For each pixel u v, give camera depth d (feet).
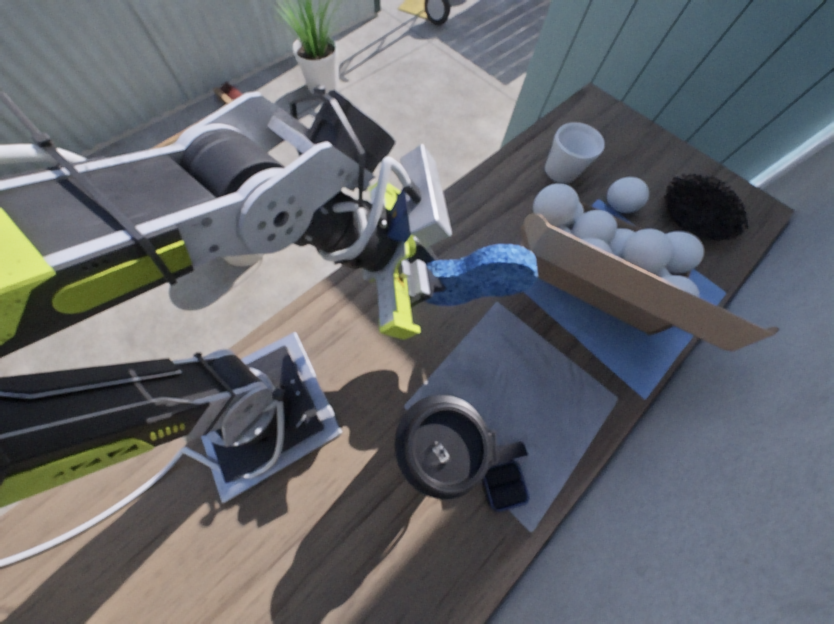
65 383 0.722
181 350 4.447
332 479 1.494
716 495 1.010
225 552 1.379
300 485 1.481
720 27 2.981
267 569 1.362
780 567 0.742
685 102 3.509
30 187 0.490
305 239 0.854
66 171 0.517
